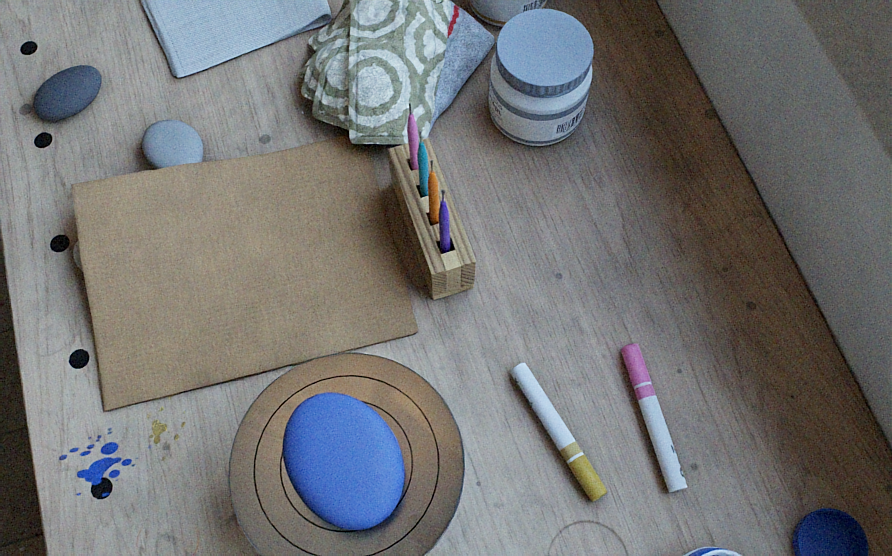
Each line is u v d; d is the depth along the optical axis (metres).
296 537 0.664
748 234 0.840
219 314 0.809
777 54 0.757
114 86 0.914
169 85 0.914
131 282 0.809
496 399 0.780
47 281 0.829
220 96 0.908
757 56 0.790
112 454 0.765
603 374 0.788
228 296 0.816
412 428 0.696
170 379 0.786
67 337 0.807
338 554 0.659
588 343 0.799
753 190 0.858
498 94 0.832
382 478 0.650
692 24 0.892
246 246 0.836
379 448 0.658
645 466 0.755
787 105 0.766
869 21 0.702
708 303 0.813
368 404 0.704
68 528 0.740
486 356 0.795
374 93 0.845
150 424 0.775
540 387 0.771
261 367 0.789
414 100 0.856
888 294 0.703
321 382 0.711
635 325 0.805
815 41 0.698
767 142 0.818
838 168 0.720
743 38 0.804
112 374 0.788
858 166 0.692
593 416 0.773
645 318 0.808
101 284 0.805
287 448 0.663
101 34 0.941
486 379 0.787
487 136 0.885
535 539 0.733
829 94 0.701
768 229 0.841
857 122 0.677
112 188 0.834
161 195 0.839
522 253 0.834
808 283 0.821
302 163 0.871
